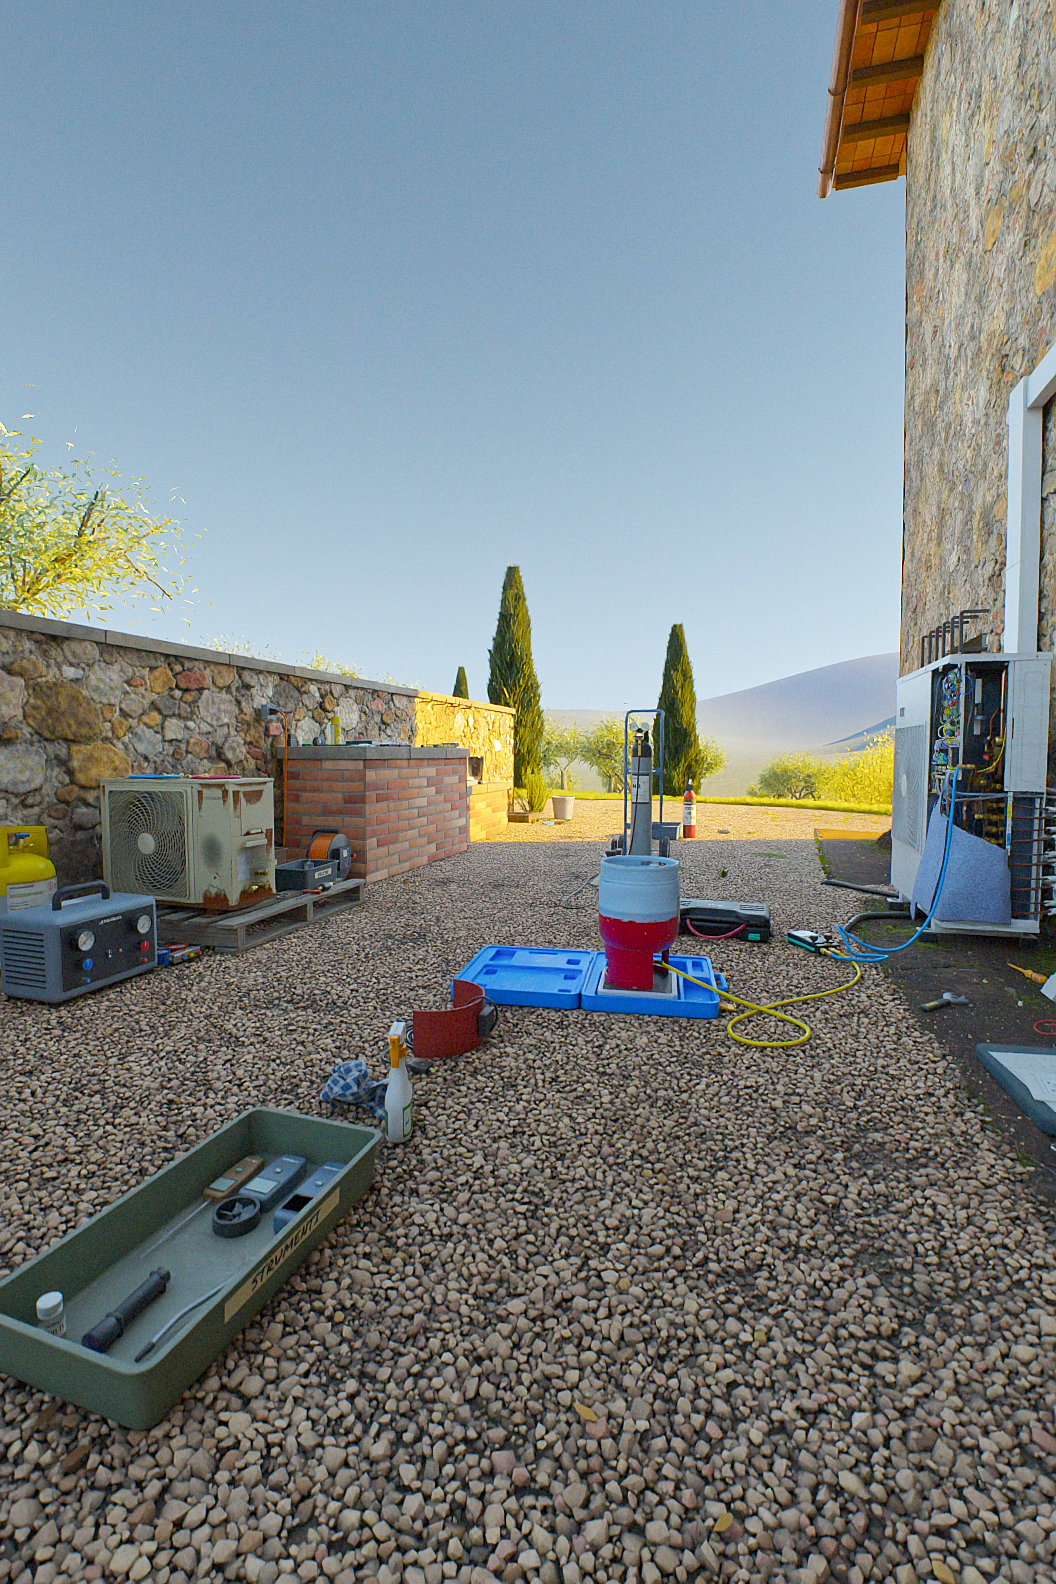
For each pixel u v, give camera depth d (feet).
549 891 12.688
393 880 13.692
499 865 15.493
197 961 8.339
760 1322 3.015
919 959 8.412
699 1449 2.439
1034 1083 4.901
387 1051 5.787
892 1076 5.374
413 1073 5.447
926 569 16.232
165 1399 2.526
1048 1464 2.341
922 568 16.753
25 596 21.217
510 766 27.505
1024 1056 5.388
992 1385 2.698
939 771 9.363
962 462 13.641
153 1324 2.947
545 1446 2.449
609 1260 3.423
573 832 22.158
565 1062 5.627
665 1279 3.290
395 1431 2.529
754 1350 2.874
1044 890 9.702
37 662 8.870
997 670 9.224
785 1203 3.826
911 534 17.912
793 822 25.363
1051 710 9.640
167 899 9.175
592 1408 2.594
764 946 9.033
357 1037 6.122
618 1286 3.242
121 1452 2.389
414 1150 4.415
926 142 16.061
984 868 8.508
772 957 8.554
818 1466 2.376
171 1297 3.103
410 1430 2.511
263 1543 2.143
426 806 15.720
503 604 59.030
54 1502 2.219
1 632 8.404
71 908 7.140
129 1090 5.114
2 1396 2.629
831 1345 2.864
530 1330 2.997
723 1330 2.989
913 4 14.687
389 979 7.722
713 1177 4.137
